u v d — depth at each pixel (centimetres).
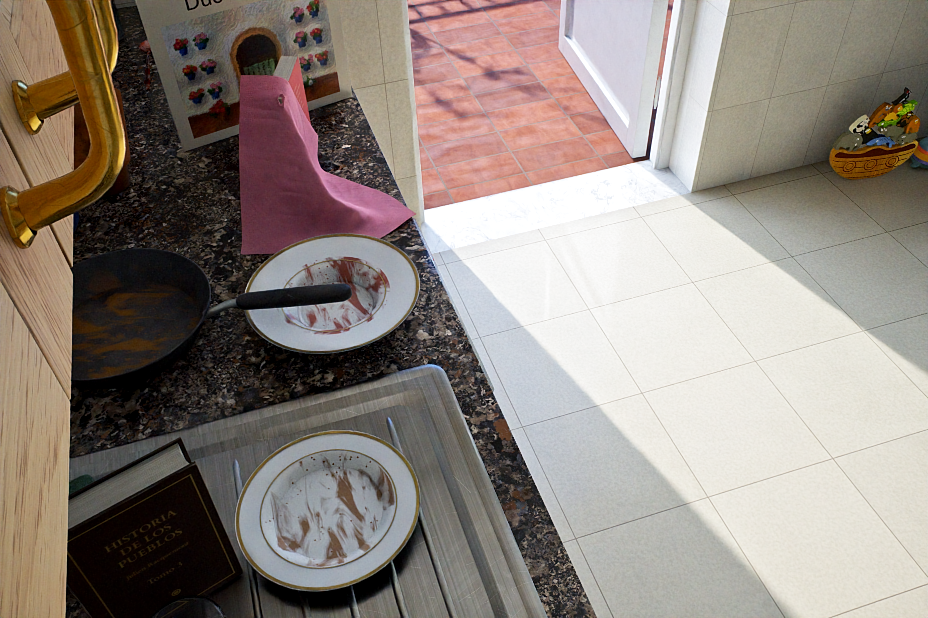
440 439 95.1
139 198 130.7
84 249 122.2
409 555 85.5
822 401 211.0
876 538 183.7
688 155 270.5
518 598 81.2
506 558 84.2
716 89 248.9
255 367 104.4
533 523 87.2
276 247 120.8
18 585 20.5
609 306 238.0
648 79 268.1
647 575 179.1
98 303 113.1
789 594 175.1
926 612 171.6
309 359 105.0
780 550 182.3
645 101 273.7
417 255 118.6
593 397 214.4
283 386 101.9
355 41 203.5
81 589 71.6
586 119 308.7
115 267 114.7
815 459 198.7
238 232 123.8
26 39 36.2
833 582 176.7
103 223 126.5
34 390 25.3
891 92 272.7
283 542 86.1
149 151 140.1
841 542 183.2
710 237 258.1
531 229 264.1
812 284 241.5
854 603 173.4
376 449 92.8
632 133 284.1
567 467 199.4
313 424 97.8
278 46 137.4
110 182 27.2
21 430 23.4
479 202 275.1
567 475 197.8
